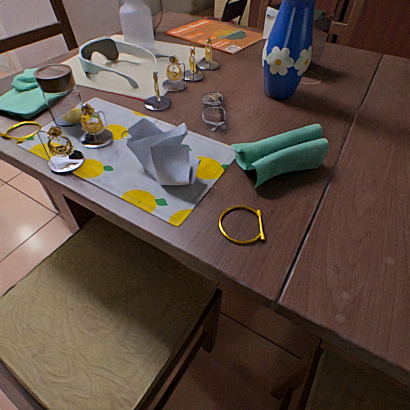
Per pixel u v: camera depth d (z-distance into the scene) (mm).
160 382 545
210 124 559
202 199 423
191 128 549
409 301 320
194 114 583
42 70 498
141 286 639
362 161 489
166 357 547
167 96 633
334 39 1972
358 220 400
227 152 497
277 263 352
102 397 497
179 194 427
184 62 757
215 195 429
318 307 315
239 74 716
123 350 549
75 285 640
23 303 608
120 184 440
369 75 727
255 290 329
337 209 414
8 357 540
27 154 490
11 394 538
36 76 477
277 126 558
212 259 355
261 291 327
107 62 754
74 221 798
